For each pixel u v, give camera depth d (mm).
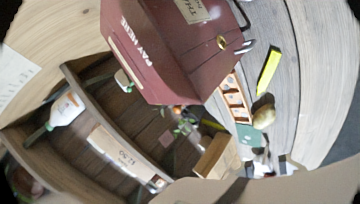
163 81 133
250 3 144
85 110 356
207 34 117
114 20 107
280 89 219
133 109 493
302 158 267
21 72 71
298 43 131
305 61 140
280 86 215
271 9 127
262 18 150
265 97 264
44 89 177
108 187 393
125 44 131
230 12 165
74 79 206
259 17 153
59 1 56
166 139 608
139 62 140
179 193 94
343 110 106
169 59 99
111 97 427
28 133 154
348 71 72
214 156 462
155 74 134
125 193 443
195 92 111
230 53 151
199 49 108
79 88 216
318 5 61
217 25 131
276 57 175
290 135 266
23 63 67
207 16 117
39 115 221
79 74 315
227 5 160
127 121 475
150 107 548
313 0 62
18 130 114
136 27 94
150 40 96
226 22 150
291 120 239
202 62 110
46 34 79
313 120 184
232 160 524
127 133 474
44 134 209
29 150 130
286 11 111
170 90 137
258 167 433
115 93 438
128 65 173
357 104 288
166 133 608
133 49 127
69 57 187
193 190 92
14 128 100
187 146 709
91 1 102
